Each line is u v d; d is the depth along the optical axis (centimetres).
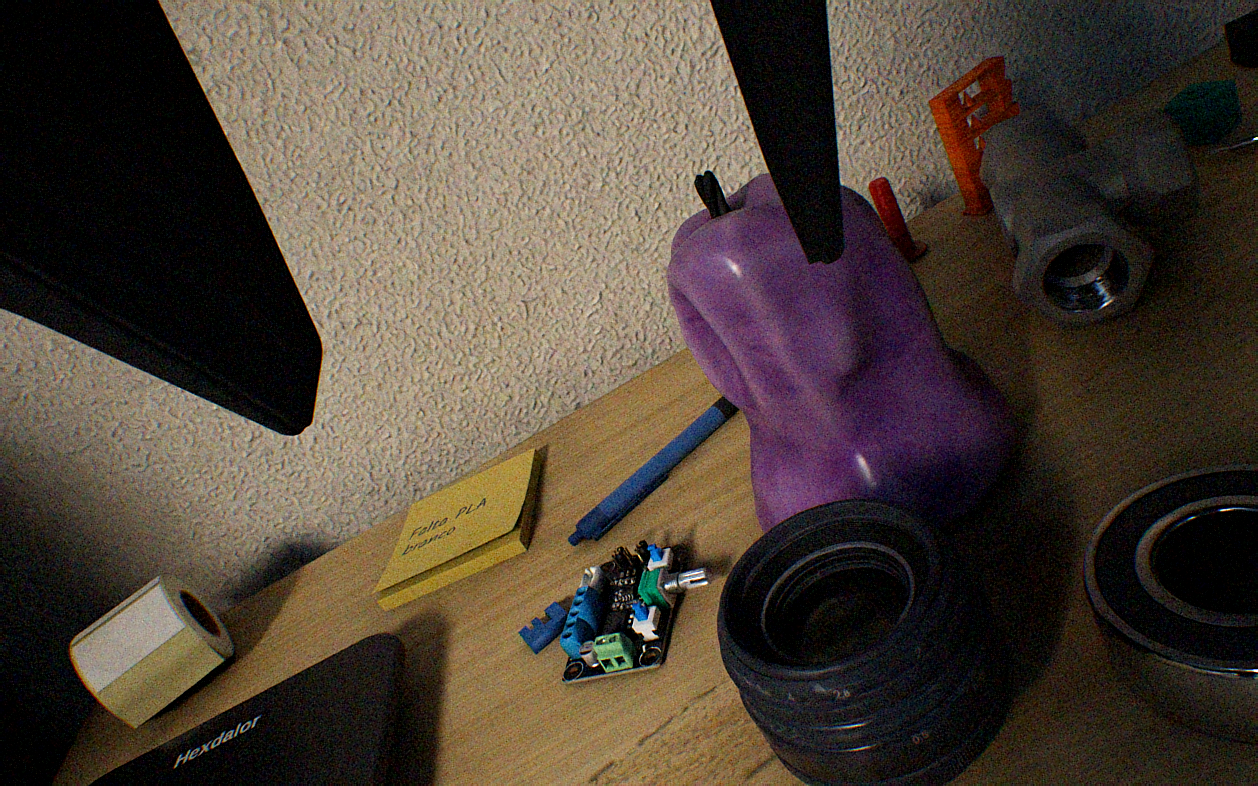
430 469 51.3
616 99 45.0
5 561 49.0
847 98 47.0
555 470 43.7
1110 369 29.9
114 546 49.8
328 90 42.5
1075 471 26.9
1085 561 21.0
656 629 29.2
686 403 42.7
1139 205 32.6
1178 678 18.2
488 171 45.3
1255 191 34.0
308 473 50.1
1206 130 38.2
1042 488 27.0
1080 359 31.1
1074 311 30.7
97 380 46.0
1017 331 34.2
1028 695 21.7
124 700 40.2
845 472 26.9
